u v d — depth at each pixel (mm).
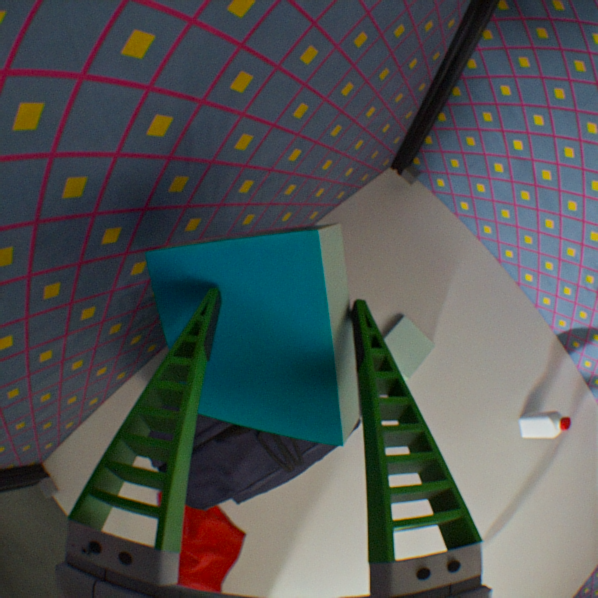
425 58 464
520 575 533
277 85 308
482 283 802
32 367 325
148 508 73
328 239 130
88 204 246
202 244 148
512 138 553
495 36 400
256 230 581
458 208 831
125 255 348
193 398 109
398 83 487
